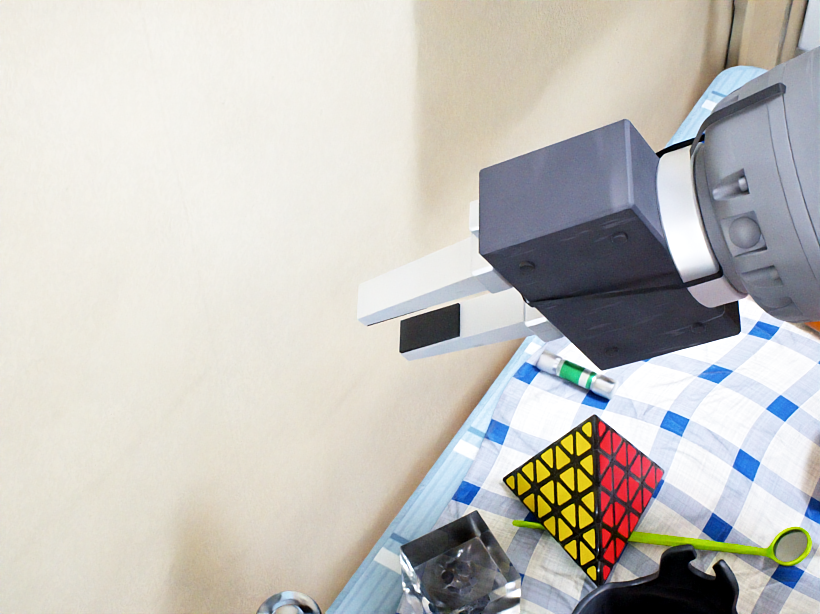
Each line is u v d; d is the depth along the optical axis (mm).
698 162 585
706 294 591
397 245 947
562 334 662
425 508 910
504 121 1012
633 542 887
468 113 957
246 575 957
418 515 907
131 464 776
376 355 990
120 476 771
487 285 628
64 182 632
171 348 763
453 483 920
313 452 966
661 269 598
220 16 679
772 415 942
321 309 892
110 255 683
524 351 985
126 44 629
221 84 703
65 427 709
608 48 1125
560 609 860
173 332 758
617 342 648
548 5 995
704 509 899
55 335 672
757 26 1454
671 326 635
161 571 854
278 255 818
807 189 535
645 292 595
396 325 998
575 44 1065
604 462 846
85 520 759
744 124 556
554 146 597
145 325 733
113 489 771
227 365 821
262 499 931
